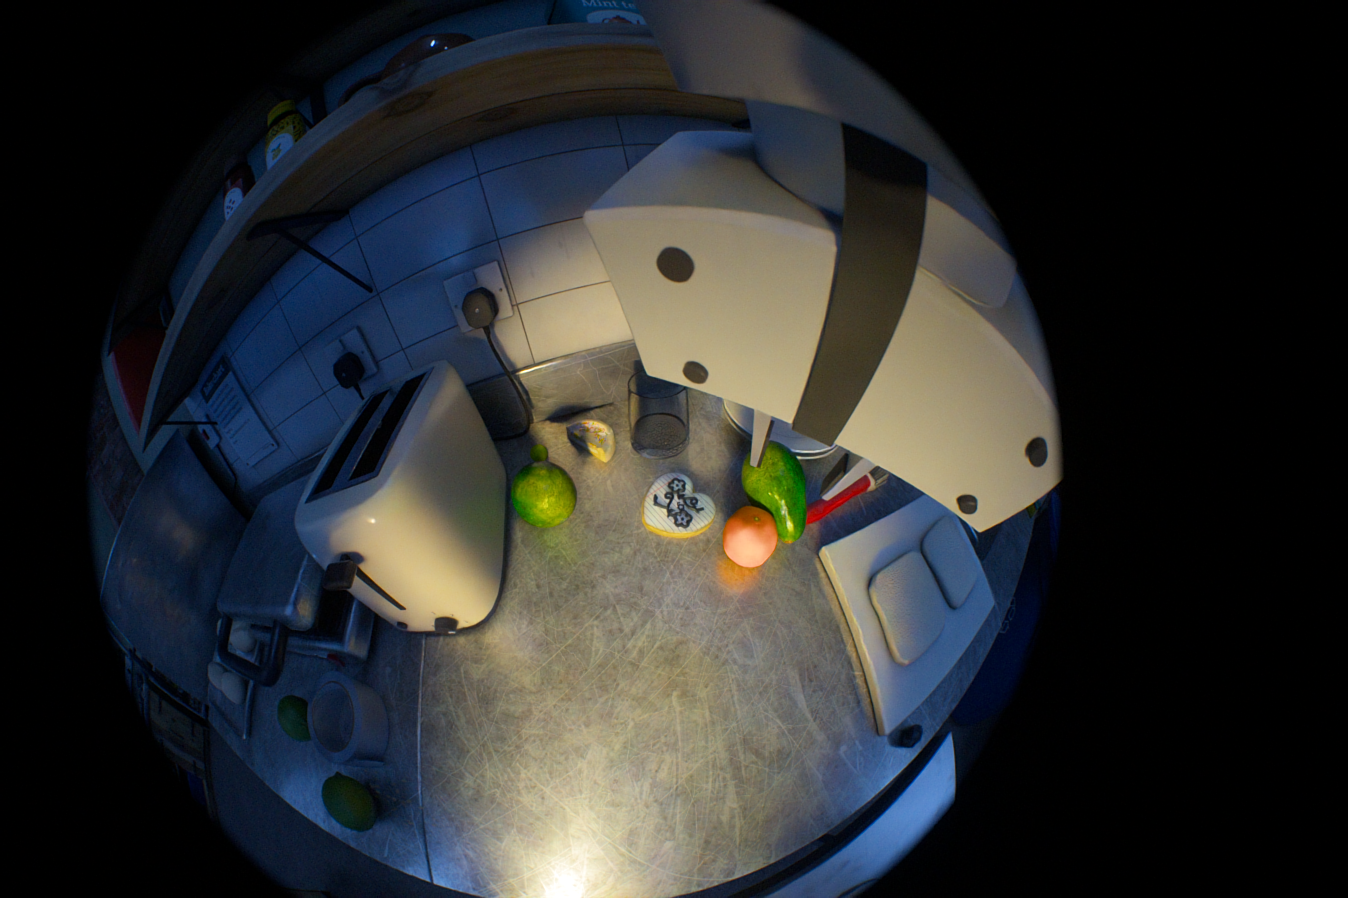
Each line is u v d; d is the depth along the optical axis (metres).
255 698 0.223
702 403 0.478
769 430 0.110
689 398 0.494
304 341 0.359
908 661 0.123
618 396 0.521
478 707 0.240
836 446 0.324
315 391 0.425
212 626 0.314
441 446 0.256
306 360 0.382
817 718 0.155
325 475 0.231
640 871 0.104
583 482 0.416
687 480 0.363
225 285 0.141
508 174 0.275
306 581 0.220
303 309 0.323
